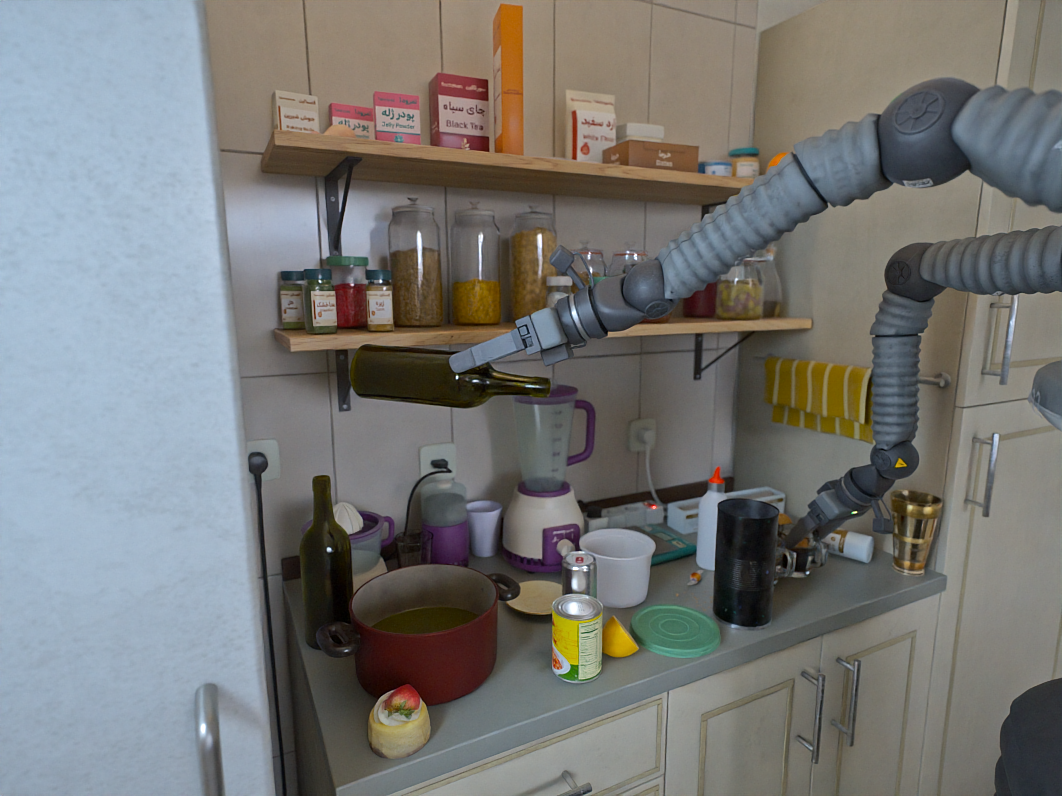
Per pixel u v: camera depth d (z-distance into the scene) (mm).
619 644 961
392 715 781
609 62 1404
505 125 1127
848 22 1361
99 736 540
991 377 1242
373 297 1048
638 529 1433
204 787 537
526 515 1261
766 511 1100
